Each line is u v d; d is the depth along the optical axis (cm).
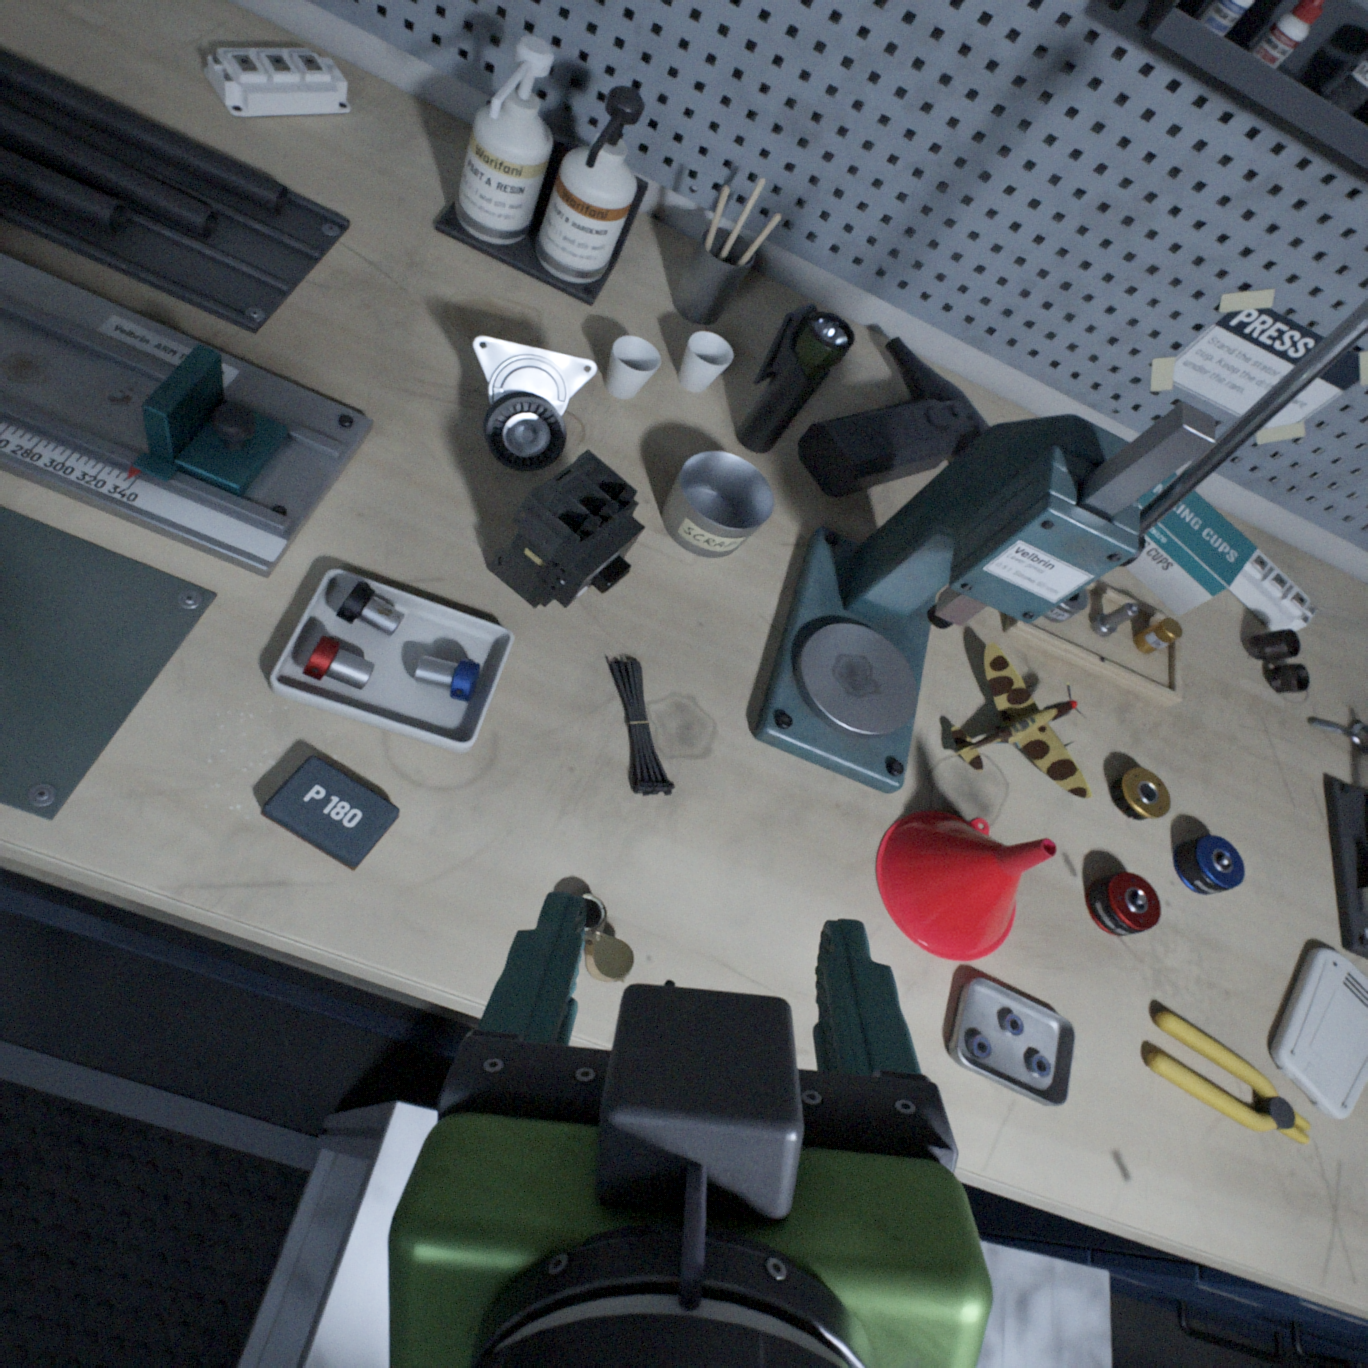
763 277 96.9
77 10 80.3
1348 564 109.8
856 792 71.8
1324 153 73.5
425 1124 61.5
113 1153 117.0
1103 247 86.5
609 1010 57.9
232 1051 126.7
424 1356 15.3
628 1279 13.5
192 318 70.2
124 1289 111.6
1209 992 74.9
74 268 68.6
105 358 64.6
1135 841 79.5
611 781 65.0
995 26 72.0
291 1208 120.6
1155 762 84.7
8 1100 115.7
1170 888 78.5
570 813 62.9
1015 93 75.5
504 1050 18.9
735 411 86.3
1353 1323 98.8
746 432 83.1
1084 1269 72.6
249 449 63.5
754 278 96.3
